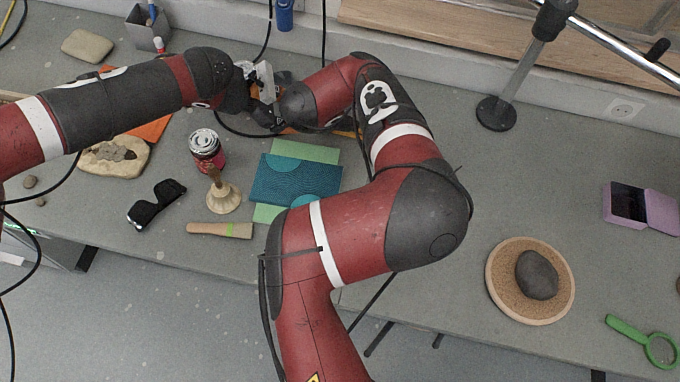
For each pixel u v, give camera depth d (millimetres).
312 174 1110
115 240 1033
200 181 1113
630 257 1077
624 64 1141
